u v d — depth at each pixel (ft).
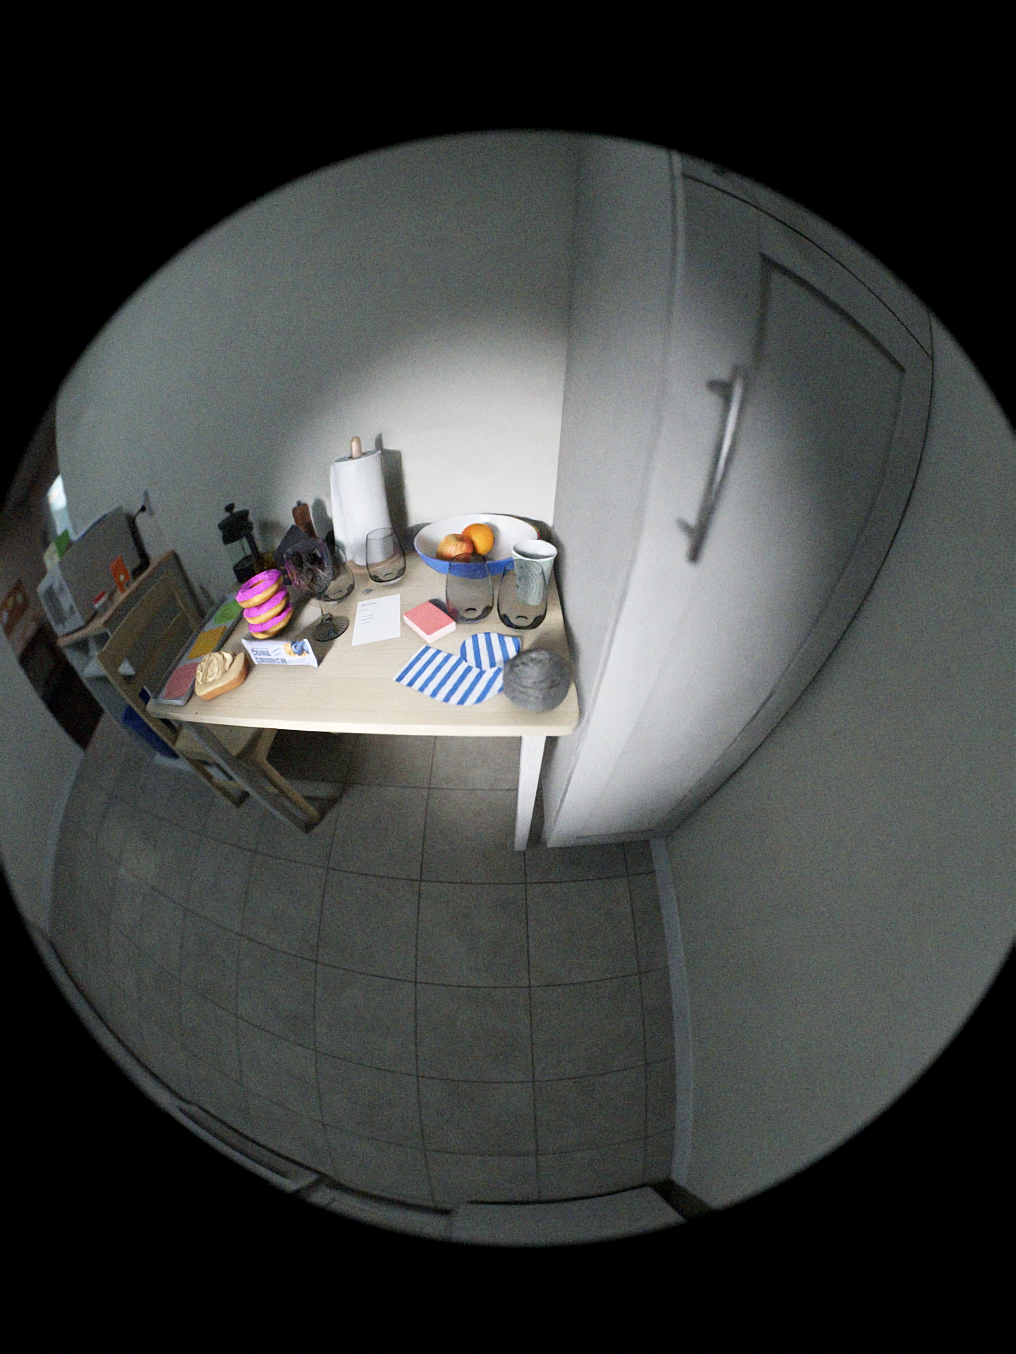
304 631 1.916
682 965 2.345
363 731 1.527
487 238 0.873
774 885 1.551
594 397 1.194
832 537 0.852
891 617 0.889
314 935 2.557
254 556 2.173
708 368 0.521
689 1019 1.935
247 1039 1.405
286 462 2.063
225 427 1.621
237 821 3.230
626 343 0.737
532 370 1.788
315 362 1.477
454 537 2.178
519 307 1.388
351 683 1.647
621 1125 1.266
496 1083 1.723
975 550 0.337
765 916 1.547
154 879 2.283
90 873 1.639
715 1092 1.078
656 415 0.689
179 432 1.425
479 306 1.366
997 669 0.309
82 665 1.855
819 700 1.404
